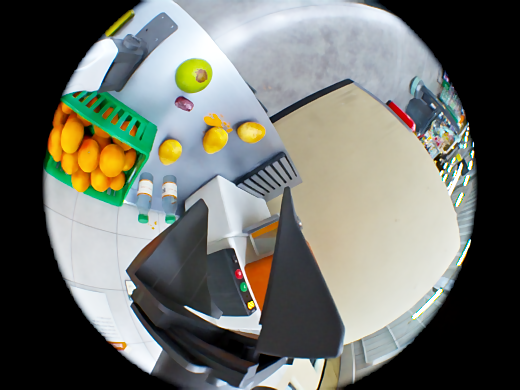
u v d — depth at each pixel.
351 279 0.602
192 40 0.143
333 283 0.648
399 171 0.631
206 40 0.156
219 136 0.348
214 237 0.467
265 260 0.391
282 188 0.913
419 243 0.404
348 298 0.554
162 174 0.429
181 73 0.160
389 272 0.477
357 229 0.699
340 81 1.069
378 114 0.797
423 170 0.501
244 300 0.299
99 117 0.105
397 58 0.583
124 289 0.183
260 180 0.665
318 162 0.958
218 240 0.465
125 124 0.190
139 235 0.361
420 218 0.453
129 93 0.163
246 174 0.630
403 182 0.598
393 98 1.388
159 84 0.195
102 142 0.162
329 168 0.907
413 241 0.443
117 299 0.133
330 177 0.886
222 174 0.572
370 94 0.866
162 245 0.067
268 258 0.392
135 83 0.155
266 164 0.597
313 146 1.013
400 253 0.479
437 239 0.290
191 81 0.175
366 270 0.575
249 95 0.321
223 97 0.301
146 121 0.243
